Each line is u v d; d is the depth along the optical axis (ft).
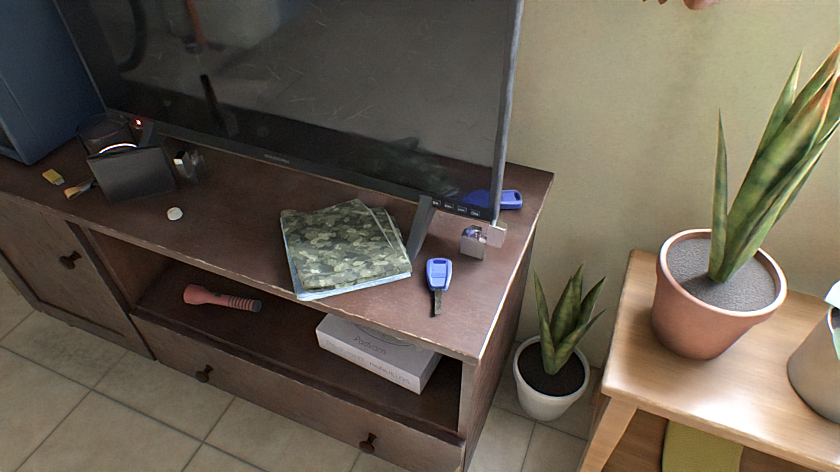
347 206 2.886
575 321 3.552
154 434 4.029
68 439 4.015
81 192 3.017
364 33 2.167
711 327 2.407
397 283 2.529
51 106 3.191
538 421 4.042
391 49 2.165
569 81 2.876
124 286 3.572
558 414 3.954
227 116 2.825
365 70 2.283
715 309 2.308
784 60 2.412
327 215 2.791
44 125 3.189
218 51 2.549
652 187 3.090
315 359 3.356
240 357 3.416
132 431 4.049
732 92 2.587
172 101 2.924
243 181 3.082
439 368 3.294
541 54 2.841
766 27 2.358
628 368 2.635
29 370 4.435
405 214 2.861
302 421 3.688
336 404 3.264
